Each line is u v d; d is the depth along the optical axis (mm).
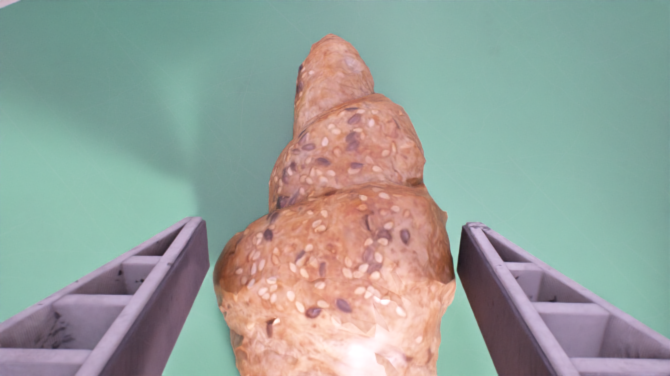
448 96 171
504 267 102
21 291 150
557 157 164
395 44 178
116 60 176
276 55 176
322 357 103
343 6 183
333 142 125
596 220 157
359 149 123
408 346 107
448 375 143
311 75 144
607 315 87
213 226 157
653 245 155
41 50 177
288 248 109
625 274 152
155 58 176
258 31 179
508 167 163
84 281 93
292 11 182
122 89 172
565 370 72
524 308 87
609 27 180
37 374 73
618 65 175
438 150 165
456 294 150
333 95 140
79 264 153
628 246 155
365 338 102
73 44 178
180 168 163
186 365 144
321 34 179
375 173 121
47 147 165
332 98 140
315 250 108
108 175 162
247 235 118
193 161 164
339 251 107
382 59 176
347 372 103
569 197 160
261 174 162
